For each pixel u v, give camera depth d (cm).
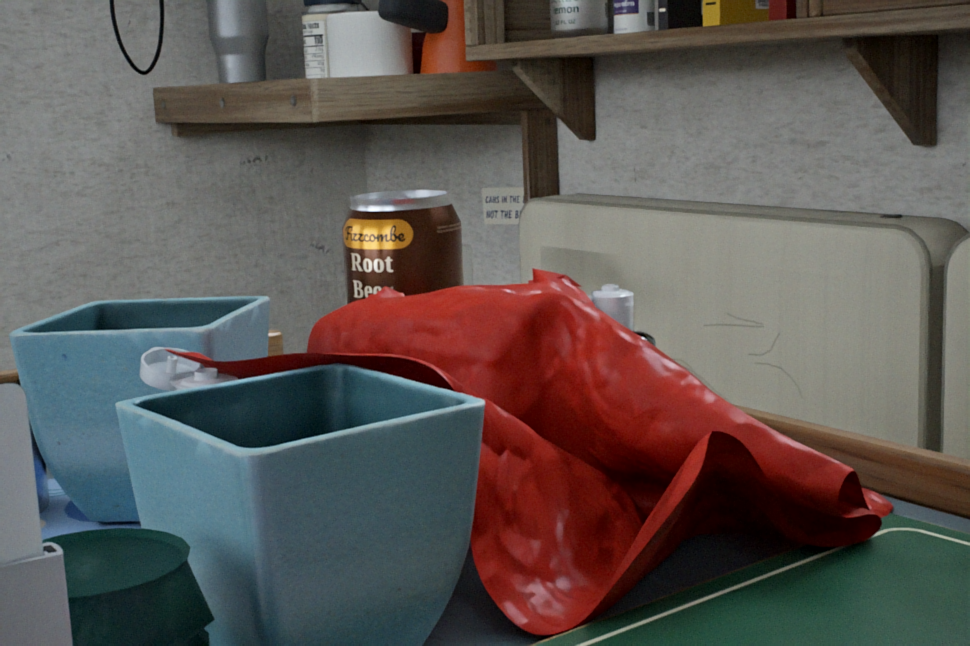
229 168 198.6
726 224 135.5
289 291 206.7
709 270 137.9
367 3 204.2
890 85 119.3
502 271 184.5
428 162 196.2
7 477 25.5
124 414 42.6
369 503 39.6
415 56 180.0
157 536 38.4
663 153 154.6
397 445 39.8
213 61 195.0
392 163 204.6
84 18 183.8
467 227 190.1
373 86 154.3
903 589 45.1
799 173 138.2
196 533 40.4
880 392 121.9
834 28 113.2
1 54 178.3
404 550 40.9
